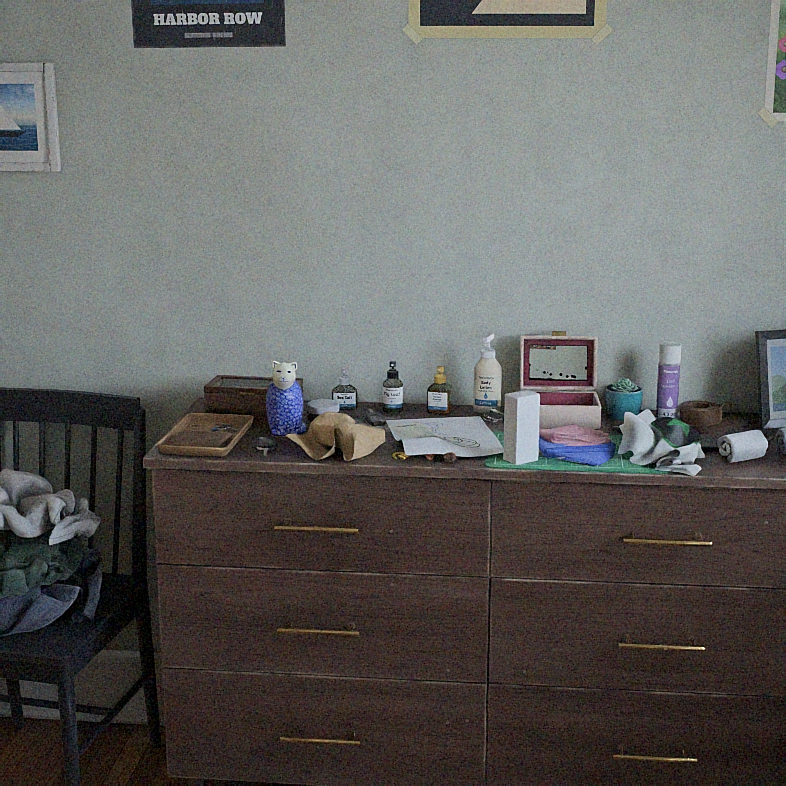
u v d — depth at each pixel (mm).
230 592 2835
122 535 3341
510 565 2754
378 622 2818
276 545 2796
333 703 2879
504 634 2796
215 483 2774
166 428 3254
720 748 2813
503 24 2925
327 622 2830
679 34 2895
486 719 2873
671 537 2703
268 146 3050
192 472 2773
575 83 2944
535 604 2771
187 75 3027
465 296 3094
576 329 3087
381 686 2856
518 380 3133
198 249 3130
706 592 2726
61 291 3191
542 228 3035
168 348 3201
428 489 2729
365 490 2744
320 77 2998
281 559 2803
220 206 3098
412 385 3162
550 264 3054
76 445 3290
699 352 3071
